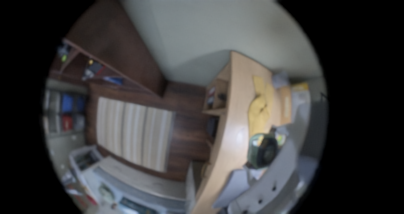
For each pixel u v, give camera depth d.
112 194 0.513
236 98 0.328
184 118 1.073
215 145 0.418
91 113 1.073
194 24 0.243
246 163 0.105
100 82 0.638
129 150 1.067
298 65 0.123
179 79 0.998
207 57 0.480
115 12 0.083
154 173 1.073
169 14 0.193
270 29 0.104
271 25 0.082
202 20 0.212
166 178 1.073
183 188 0.927
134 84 0.673
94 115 1.073
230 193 0.299
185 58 0.542
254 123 0.320
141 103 1.073
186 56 0.515
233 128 0.328
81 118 0.884
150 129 1.067
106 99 1.067
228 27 0.211
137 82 0.462
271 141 0.087
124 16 0.137
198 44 0.376
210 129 0.875
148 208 0.528
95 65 0.289
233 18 0.156
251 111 0.323
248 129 0.328
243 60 0.328
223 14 0.154
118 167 0.922
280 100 0.328
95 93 1.073
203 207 0.328
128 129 1.067
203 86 1.073
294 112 0.225
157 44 0.407
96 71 0.337
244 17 0.127
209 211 0.328
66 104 0.450
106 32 0.120
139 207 0.491
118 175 0.769
